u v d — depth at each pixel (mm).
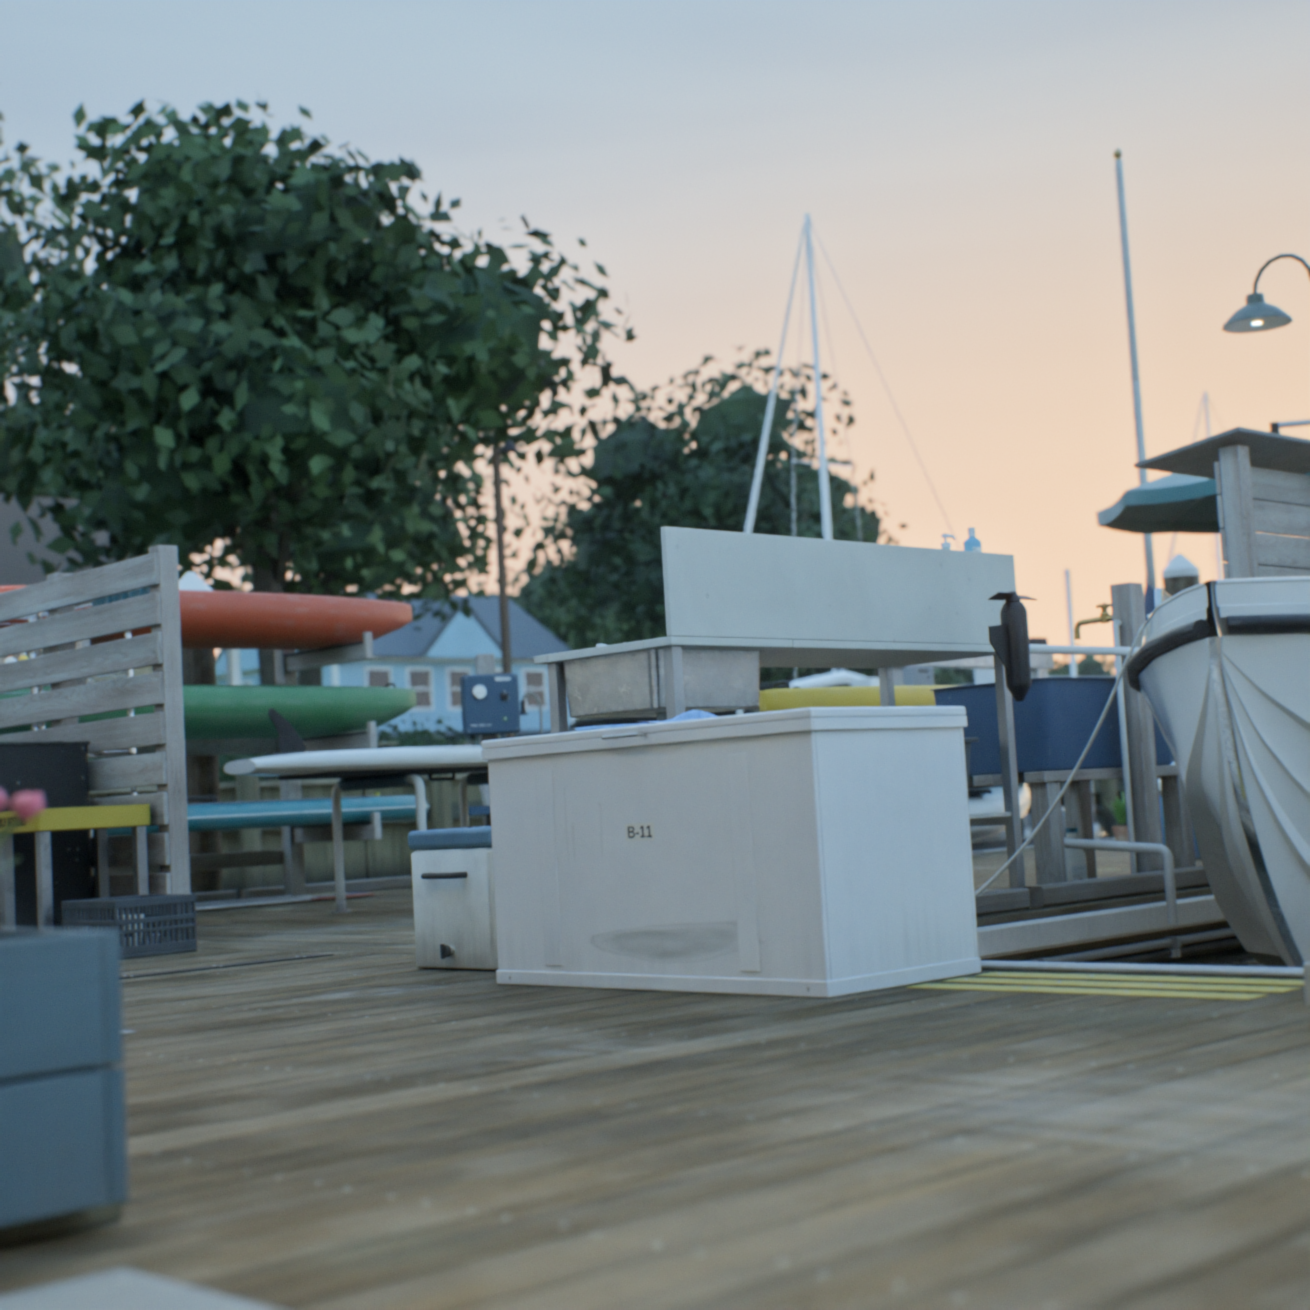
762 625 5874
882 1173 2127
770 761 4131
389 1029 3891
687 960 4304
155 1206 2179
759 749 4155
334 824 9174
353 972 5434
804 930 4055
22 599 8071
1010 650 6221
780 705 8461
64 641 7798
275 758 8415
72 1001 2027
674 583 5633
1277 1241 1728
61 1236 2043
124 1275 1826
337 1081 3148
